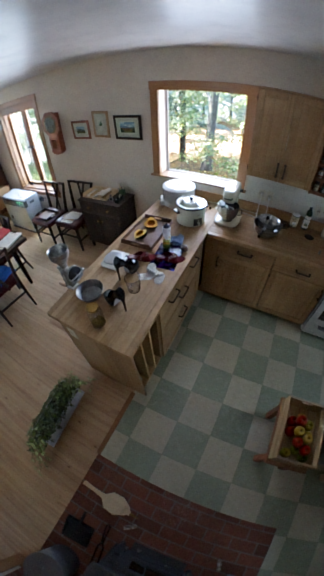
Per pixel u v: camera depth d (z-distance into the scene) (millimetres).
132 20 679
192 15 633
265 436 1681
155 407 1887
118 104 2069
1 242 2271
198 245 1927
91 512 1269
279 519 1199
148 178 2616
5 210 4005
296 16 463
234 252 2101
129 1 457
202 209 1985
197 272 2290
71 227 3031
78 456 1569
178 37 1084
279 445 1196
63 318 1434
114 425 1767
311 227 2133
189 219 2022
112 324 1409
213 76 1565
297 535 1078
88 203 2787
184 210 1971
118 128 2262
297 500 1283
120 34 918
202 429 1753
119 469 1523
